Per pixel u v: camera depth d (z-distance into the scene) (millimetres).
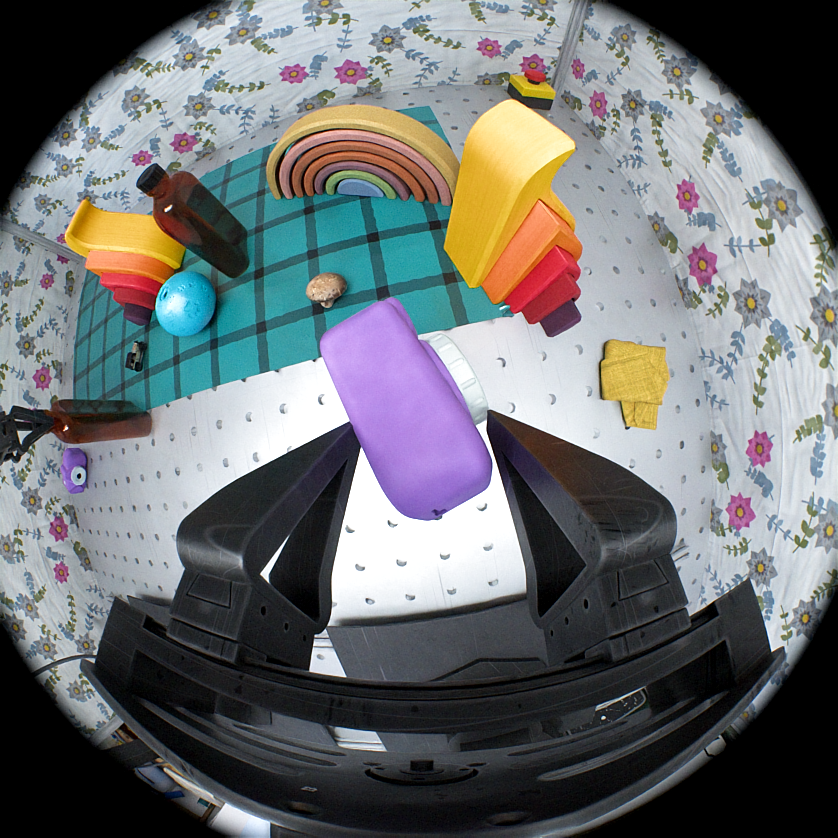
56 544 299
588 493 54
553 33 171
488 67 298
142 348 363
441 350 118
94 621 316
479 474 100
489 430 115
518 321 340
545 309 297
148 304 348
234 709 278
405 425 102
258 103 307
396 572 343
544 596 72
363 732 341
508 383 340
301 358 354
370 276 351
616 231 332
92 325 391
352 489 348
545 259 244
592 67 201
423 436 100
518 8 126
